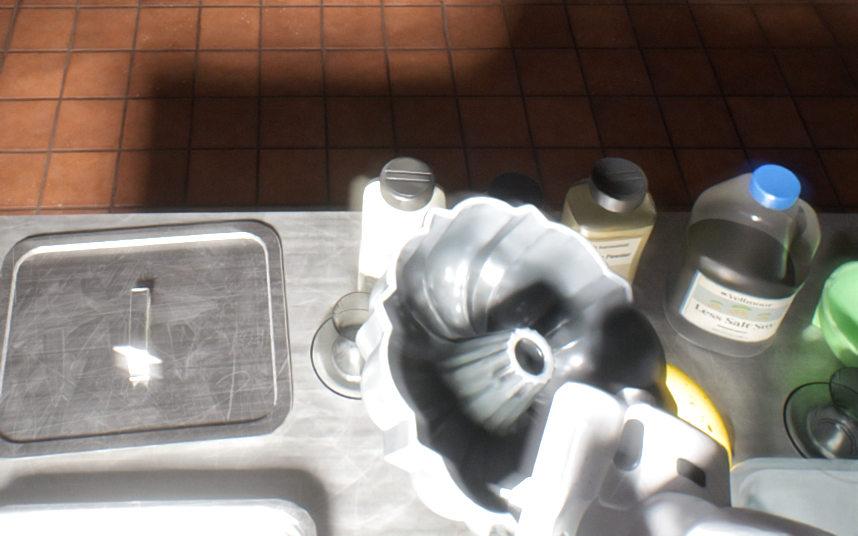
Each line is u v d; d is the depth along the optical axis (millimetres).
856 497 1148
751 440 1186
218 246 1345
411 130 2638
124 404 1204
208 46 2832
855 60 2815
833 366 1247
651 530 633
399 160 1188
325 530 1115
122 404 1204
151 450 1170
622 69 2786
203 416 1195
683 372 1206
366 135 2626
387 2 2953
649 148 2607
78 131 2631
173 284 1308
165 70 2772
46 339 1258
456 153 2590
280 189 2513
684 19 2914
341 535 1112
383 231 1190
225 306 1288
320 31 2873
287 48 2829
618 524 653
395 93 2722
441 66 2788
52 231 1361
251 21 2898
